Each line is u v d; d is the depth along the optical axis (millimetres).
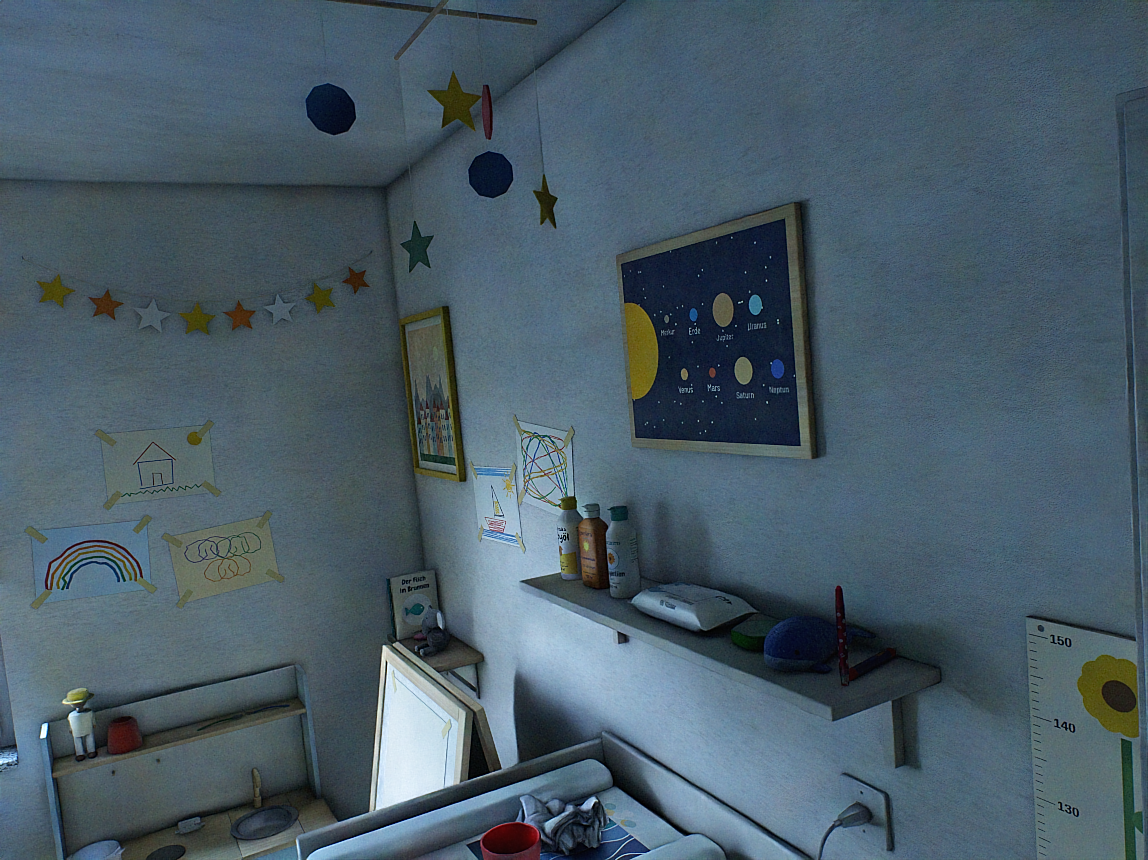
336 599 2919
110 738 2511
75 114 1954
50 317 2504
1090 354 939
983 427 1062
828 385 1278
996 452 1051
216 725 2656
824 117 1225
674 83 1511
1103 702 959
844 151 1201
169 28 1550
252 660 2796
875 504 1226
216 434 2725
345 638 2937
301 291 2836
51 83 1758
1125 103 620
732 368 1439
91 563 2570
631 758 1879
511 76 1963
